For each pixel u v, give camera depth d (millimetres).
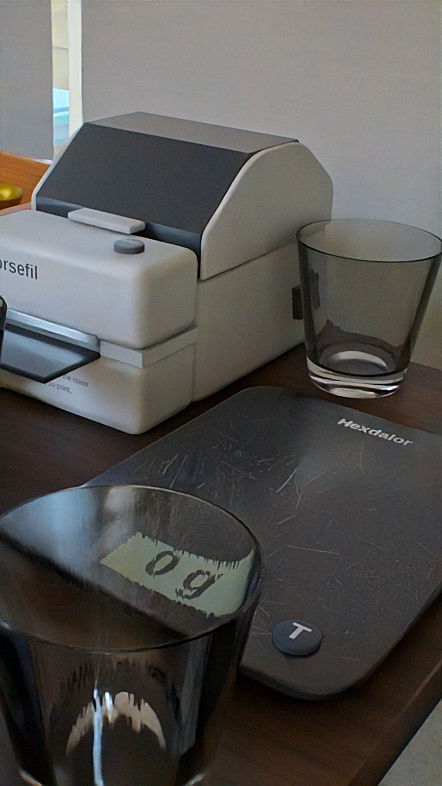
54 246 557
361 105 838
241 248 596
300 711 387
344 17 822
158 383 563
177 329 565
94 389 568
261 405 574
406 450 534
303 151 626
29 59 1011
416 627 436
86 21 959
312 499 486
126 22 936
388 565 440
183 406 592
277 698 393
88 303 550
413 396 642
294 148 616
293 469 511
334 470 511
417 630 434
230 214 577
